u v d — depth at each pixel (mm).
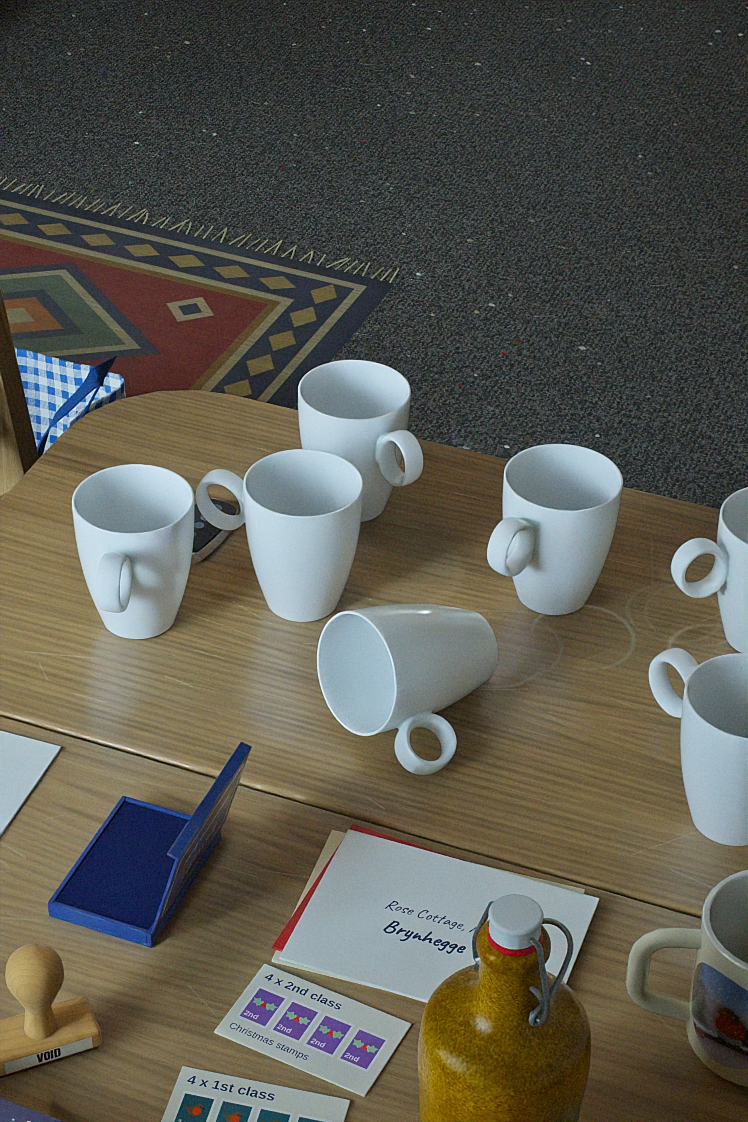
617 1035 1232
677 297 3370
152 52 4042
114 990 1250
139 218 3525
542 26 4180
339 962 1262
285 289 3350
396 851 1336
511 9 4242
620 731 1440
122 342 3215
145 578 1454
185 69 3987
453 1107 1076
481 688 1471
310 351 3208
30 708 1443
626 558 1593
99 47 4054
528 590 1523
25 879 1318
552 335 3270
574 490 1544
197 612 1529
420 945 1274
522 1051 1062
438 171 3688
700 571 1583
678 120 3867
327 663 1437
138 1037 1223
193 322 3266
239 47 4069
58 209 3538
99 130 3780
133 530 1520
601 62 4055
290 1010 1239
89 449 1688
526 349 3237
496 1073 1058
